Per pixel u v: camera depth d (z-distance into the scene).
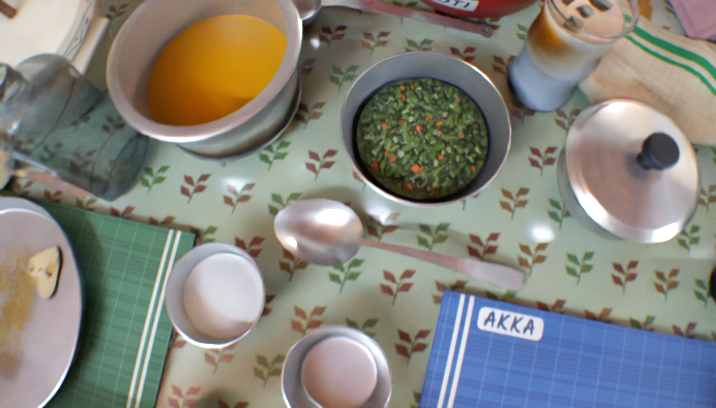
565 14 0.313
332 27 0.473
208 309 0.367
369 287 0.392
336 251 0.390
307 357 0.371
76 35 0.372
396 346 0.377
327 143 0.434
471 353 0.363
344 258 0.382
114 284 0.395
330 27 0.473
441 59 0.391
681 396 0.337
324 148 0.432
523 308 0.371
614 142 0.327
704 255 0.380
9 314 0.388
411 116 0.393
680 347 0.350
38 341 0.382
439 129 0.391
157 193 0.429
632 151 0.322
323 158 0.429
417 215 0.409
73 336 0.382
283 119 0.400
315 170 0.426
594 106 0.347
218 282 0.373
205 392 0.373
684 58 0.417
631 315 0.370
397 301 0.388
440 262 0.368
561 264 0.388
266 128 0.383
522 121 0.430
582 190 0.326
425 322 0.381
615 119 0.335
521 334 0.364
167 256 0.401
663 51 0.430
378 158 0.386
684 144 0.328
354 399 0.359
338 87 0.451
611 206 0.317
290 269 0.401
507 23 0.464
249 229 0.413
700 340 0.350
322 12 0.480
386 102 0.404
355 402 0.358
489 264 0.377
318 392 0.362
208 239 0.413
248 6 0.401
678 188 0.315
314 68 0.459
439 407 0.351
